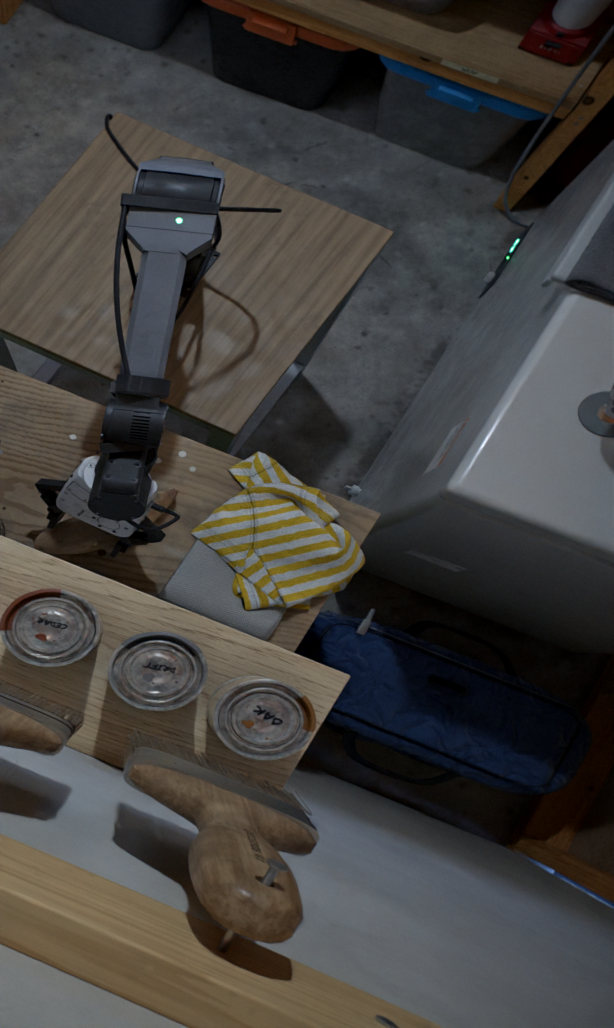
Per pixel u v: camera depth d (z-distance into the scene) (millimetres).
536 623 1771
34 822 481
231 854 353
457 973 541
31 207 2128
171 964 302
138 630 810
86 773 697
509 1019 487
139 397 932
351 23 1771
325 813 1109
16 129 2162
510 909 931
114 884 362
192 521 1233
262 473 1224
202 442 2034
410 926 622
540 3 1782
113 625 810
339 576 1191
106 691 800
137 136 1374
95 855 464
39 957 302
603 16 1713
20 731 456
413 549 1553
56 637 740
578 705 1944
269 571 1201
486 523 1221
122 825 562
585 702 1941
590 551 1161
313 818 1007
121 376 925
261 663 806
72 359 1311
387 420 2049
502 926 795
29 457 1246
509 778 1654
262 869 347
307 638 1702
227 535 1208
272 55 2013
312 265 1342
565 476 1145
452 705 1667
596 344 1176
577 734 1676
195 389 1306
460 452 1227
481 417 1242
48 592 743
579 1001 614
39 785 581
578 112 1764
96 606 813
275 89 2135
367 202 2141
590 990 672
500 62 1761
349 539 1196
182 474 1244
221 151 2159
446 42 1767
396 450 1785
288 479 1240
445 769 1679
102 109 2174
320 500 1218
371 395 2059
